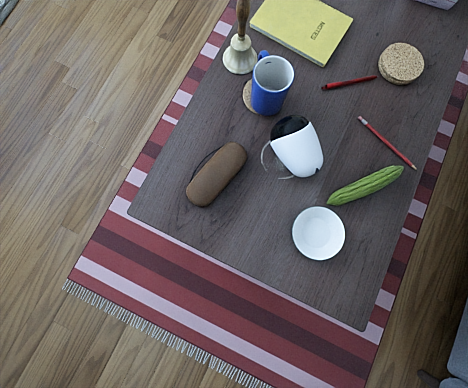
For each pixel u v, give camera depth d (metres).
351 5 0.606
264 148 0.537
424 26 0.600
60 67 1.039
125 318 0.877
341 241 0.484
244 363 0.854
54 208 0.938
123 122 1.003
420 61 0.563
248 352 0.860
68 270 0.900
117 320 0.875
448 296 0.914
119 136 0.993
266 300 0.891
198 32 1.083
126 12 1.092
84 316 0.875
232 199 0.517
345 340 0.874
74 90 1.023
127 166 0.972
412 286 0.918
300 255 0.500
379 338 0.877
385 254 0.504
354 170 0.533
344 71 0.574
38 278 0.893
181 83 1.032
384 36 0.593
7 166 0.962
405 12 0.606
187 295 0.889
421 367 0.870
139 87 1.031
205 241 0.501
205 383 0.847
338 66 0.576
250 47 0.528
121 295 0.884
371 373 0.863
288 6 0.588
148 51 1.061
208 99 0.554
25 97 1.013
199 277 0.900
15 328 0.863
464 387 0.658
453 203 0.975
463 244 0.948
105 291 0.885
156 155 0.976
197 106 0.551
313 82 0.568
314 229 0.502
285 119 0.461
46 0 1.094
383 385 0.858
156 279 0.896
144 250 0.912
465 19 0.607
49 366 0.845
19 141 0.980
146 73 1.043
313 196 0.522
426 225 0.958
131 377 0.845
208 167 0.486
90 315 0.876
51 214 0.934
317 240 0.498
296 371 0.853
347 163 0.536
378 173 0.500
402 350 0.878
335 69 0.575
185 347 0.862
